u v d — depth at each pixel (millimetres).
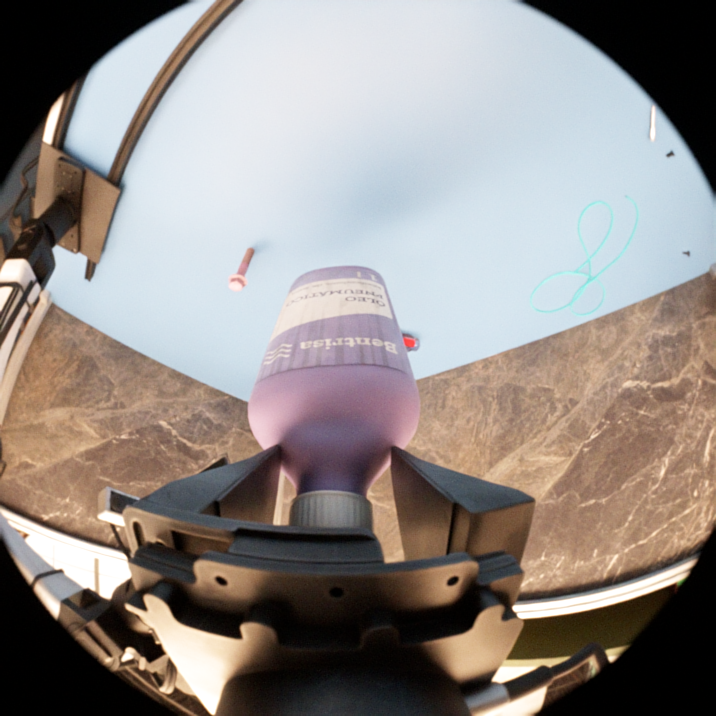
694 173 130
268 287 484
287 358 160
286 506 882
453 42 141
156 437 664
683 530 187
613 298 432
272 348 178
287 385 143
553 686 3057
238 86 189
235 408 916
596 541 321
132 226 336
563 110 175
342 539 50
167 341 639
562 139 210
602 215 285
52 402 427
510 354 621
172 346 660
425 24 127
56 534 302
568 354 520
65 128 138
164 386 731
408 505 99
